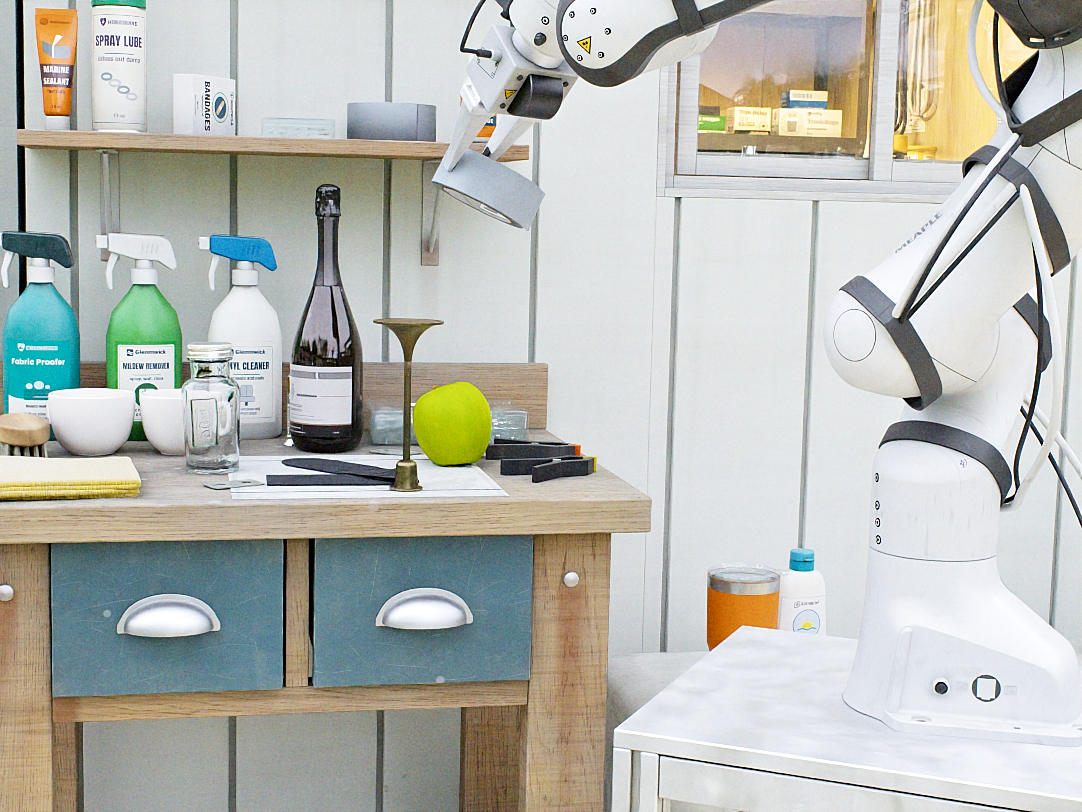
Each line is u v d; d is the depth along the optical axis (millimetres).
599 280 2334
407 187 2264
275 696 1785
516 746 2268
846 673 1590
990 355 1420
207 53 2190
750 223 2369
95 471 1756
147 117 2184
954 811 1304
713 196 2353
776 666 1609
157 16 2171
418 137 2128
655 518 2394
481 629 1804
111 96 2063
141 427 2102
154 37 2174
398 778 2363
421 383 2262
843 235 2400
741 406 2400
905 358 1357
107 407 1959
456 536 1786
